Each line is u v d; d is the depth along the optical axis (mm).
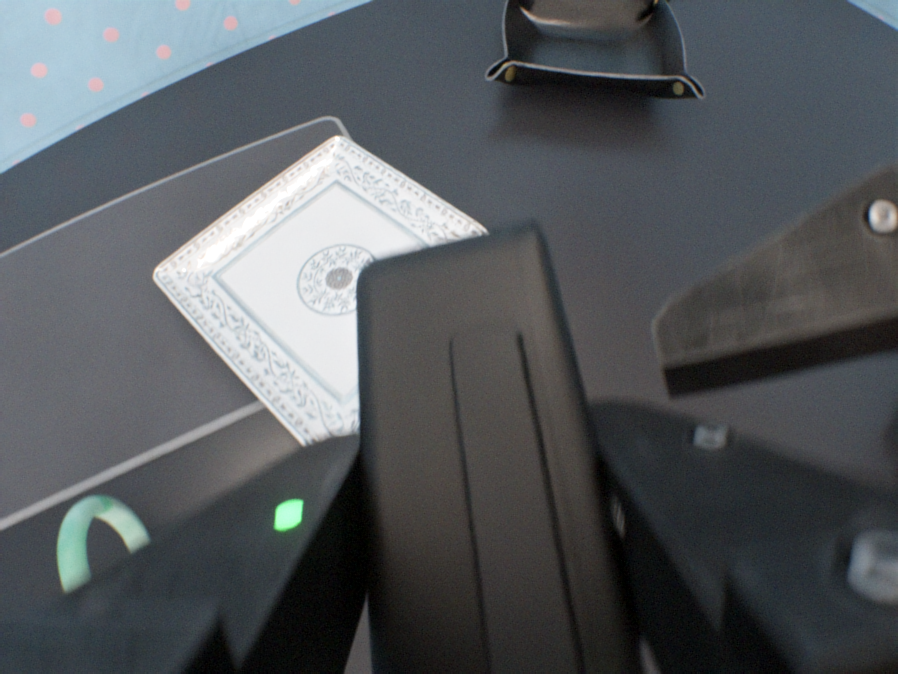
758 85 434
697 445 79
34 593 236
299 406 271
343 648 72
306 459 98
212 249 329
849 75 447
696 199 362
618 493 75
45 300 330
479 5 507
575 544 76
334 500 80
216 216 362
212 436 282
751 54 460
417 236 334
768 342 92
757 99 423
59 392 294
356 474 95
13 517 254
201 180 382
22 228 371
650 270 331
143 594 56
